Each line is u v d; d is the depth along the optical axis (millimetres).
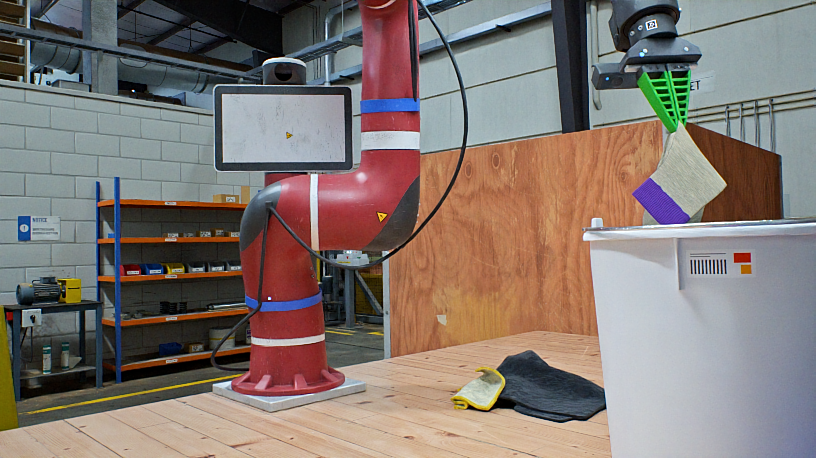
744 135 8993
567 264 2046
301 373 1120
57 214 5764
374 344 7510
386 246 1104
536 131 11474
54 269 5731
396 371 1355
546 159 2102
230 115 1158
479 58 12424
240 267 6563
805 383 612
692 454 645
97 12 6709
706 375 633
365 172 1087
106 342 6027
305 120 1173
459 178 2356
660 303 658
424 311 2472
